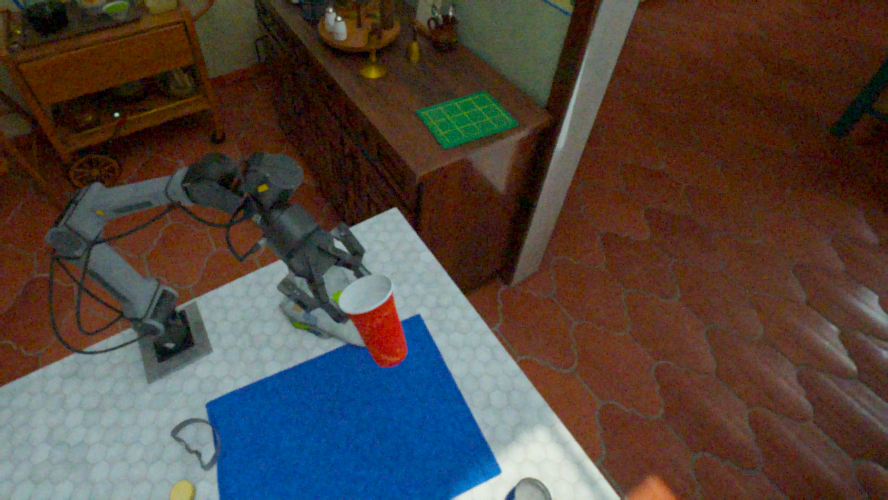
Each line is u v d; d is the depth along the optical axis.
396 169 1.397
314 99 1.900
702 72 3.047
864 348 1.786
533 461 0.897
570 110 1.385
